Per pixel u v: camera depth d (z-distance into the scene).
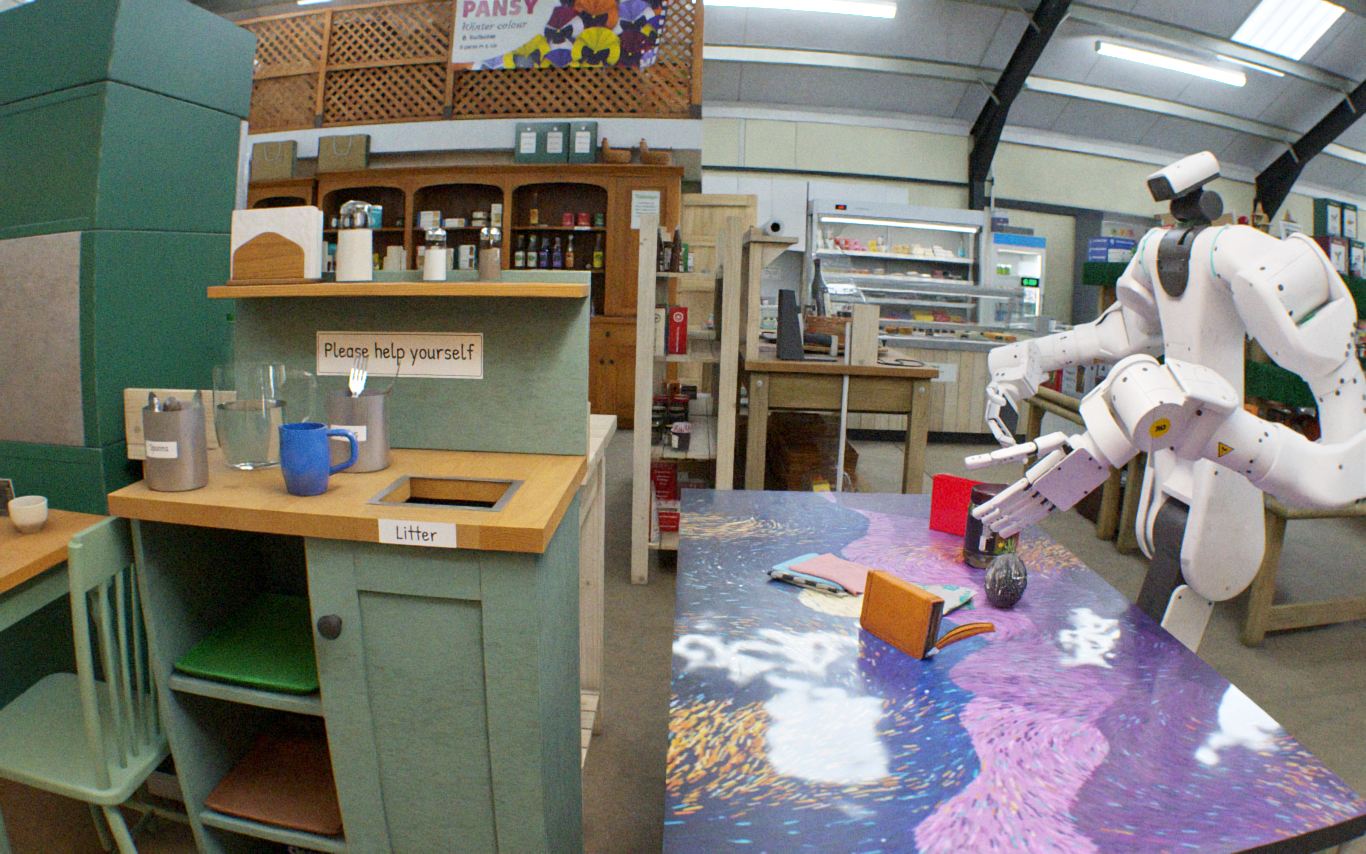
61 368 1.593
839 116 9.300
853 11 7.293
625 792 2.041
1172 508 1.296
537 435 1.469
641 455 3.467
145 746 1.214
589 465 1.705
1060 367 1.787
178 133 1.829
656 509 3.583
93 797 1.049
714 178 9.193
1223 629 2.954
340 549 1.080
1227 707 0.893
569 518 1.382
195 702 1.238
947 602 1.262
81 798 1.049
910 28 7.763
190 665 1.197
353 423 1.270
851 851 0.692
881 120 9.296
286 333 1.449
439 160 7.144
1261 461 0.936
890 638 1.148
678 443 3.518
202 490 1.128
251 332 1.449
